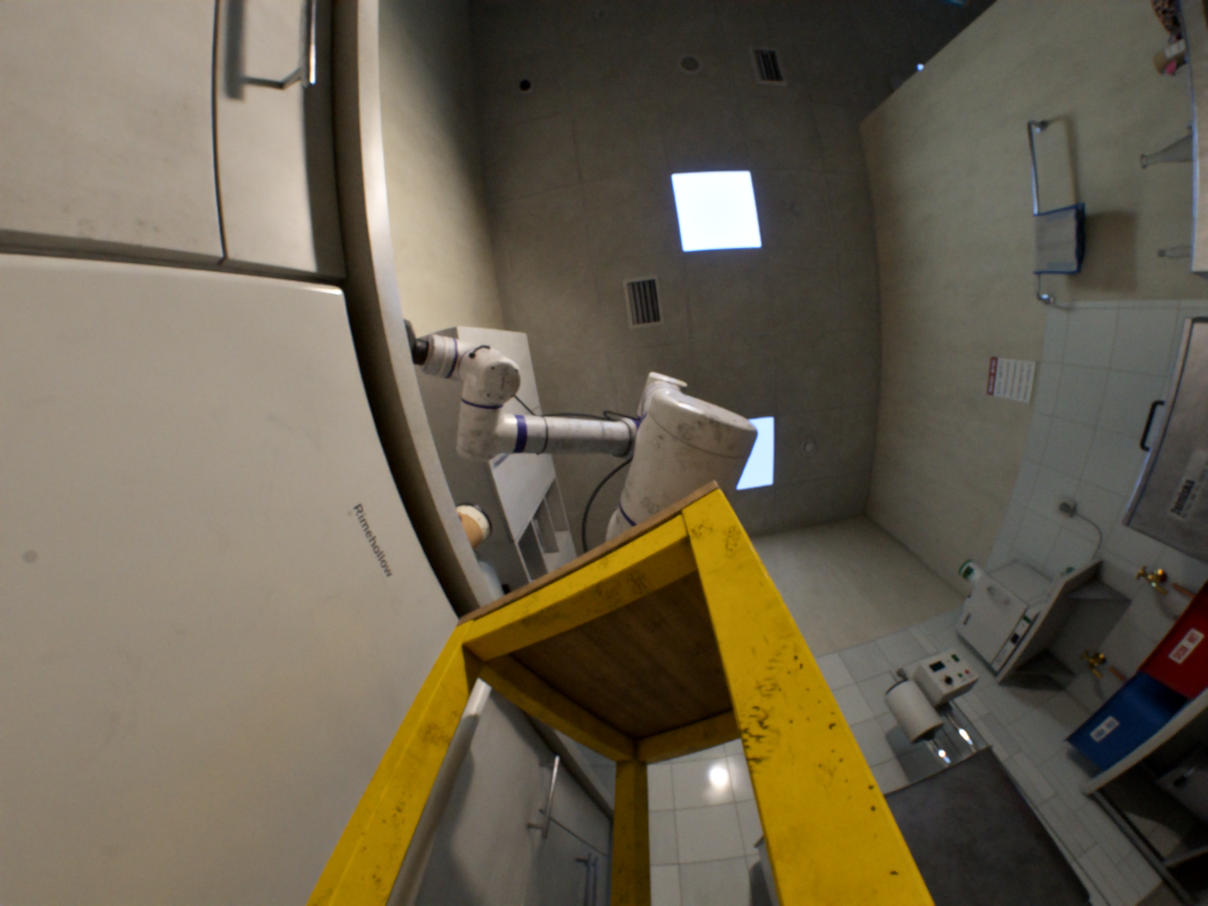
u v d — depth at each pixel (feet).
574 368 6.998
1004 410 3.560
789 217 5.742
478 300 5.390
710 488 0.765
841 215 5.624
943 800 1.324
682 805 2.829
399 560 0.986
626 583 0.712
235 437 0.461
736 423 1.178
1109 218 1.350
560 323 6.664
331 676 0.586
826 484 7.901
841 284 6.190
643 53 4.433
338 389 0.795
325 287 0.725
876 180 5.003
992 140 2.329
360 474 0.867
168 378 0.310
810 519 8.267
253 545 0.475
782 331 6.652
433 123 3.448
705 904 1.727
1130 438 1.649
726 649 0.373
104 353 0.193
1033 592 2.660
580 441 2.737
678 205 5.762
